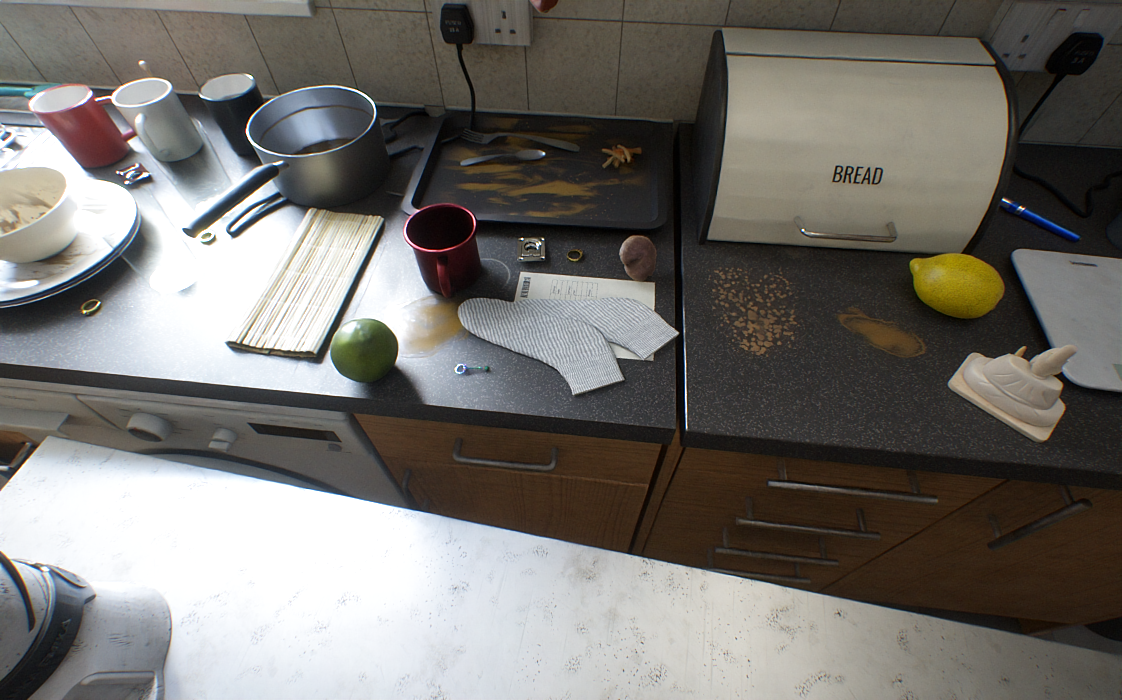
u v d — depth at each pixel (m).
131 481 0.647
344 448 0.743
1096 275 0.682
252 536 0.608
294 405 0.632
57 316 0.670
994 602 1.083
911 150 0.657
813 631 0.549
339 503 0.630
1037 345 0.639
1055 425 0.576
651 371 0.619
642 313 0.663
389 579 0.580
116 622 0.499
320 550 0.598
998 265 0.718
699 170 0.772
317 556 0.594
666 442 0.602
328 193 0.769
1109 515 0.711
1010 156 0.647
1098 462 0.551
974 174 0.658
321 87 0.817
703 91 0.789
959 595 1.072
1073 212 0.781
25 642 0.415
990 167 0.655
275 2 0.821
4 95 0.933
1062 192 0.808
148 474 0.652
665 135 0.899
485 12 0.786
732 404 0.593
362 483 0.861
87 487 0.642
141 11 0.875
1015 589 1.002
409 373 0.618
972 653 0.537
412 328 0.656
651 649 0.540
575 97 0.910
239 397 0.632
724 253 0.733
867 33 0.782
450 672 0.529
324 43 0.884
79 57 0.953
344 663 0.534
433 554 0.595
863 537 0.758
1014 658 0.534
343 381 0.612
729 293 0.688
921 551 0.897
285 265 0.707
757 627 0.551
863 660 0.534
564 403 0.594
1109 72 0.788
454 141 0.884
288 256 0.716
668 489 0.809
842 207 0.688
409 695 0.518
